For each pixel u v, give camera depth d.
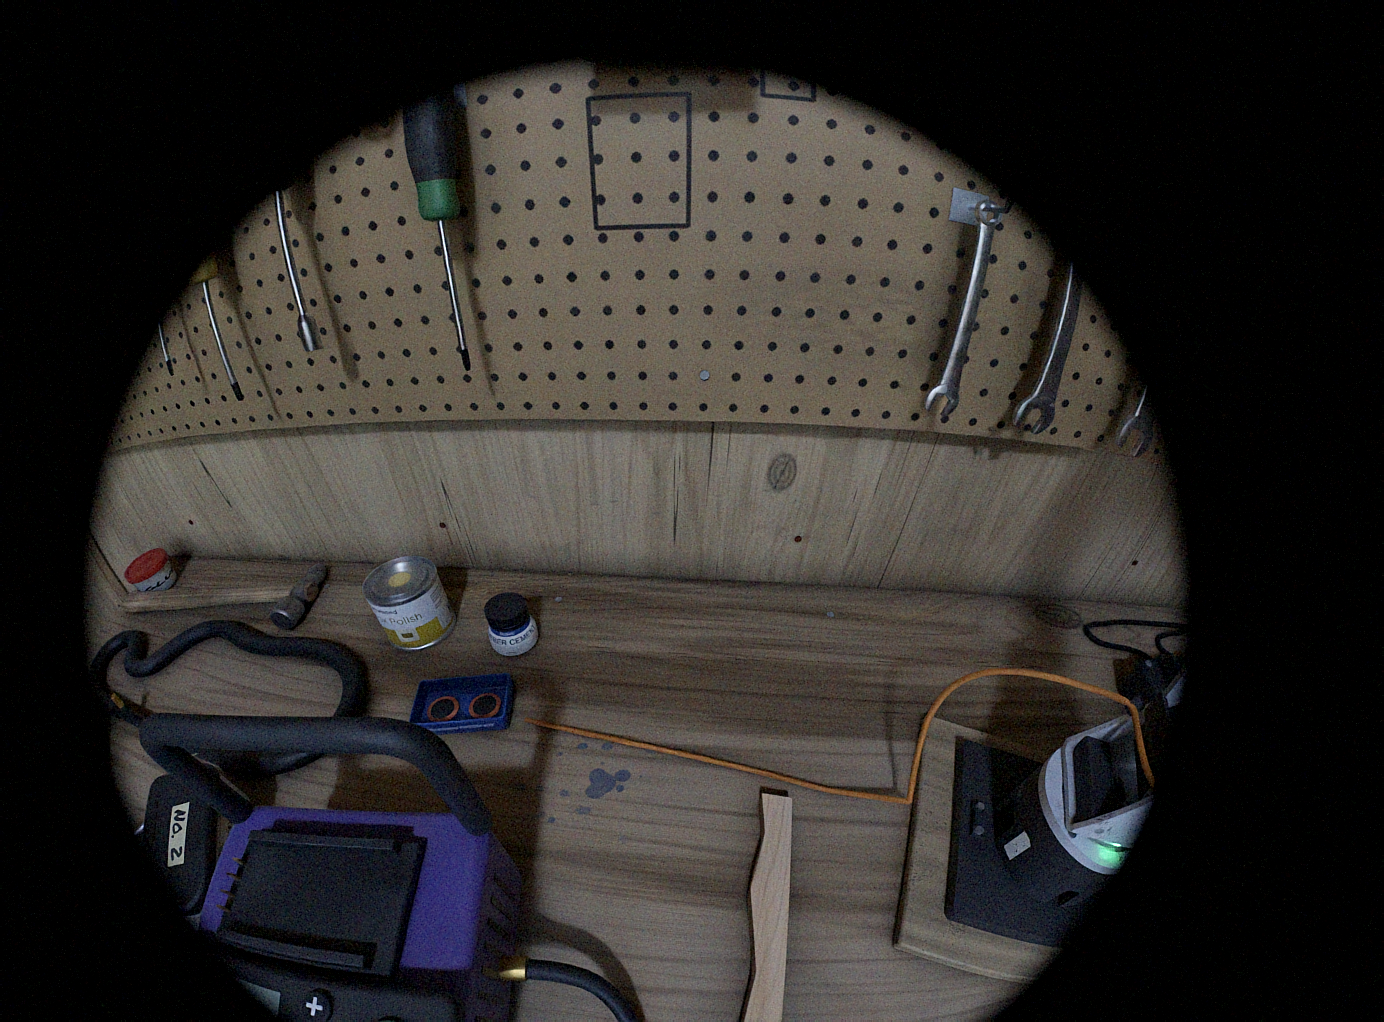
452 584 0.568
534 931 0.302
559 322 0.364
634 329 0.362
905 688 0.436
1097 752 0.253
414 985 0.201
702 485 0.481
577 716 0.428
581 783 0.381
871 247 0.301
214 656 0.492
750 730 0.411
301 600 0.530
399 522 0.560
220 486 0.550
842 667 0.458
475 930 0.225
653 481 0.485
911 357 0.348
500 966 0.250
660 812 0.362
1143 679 0.378
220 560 0.628
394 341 0.384
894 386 0.365
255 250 0.331
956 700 0.423
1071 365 0.326
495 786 0.381
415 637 0.478
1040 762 0.343
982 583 0.521
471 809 0.236
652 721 0.421
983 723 0.403
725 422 0.434
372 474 0.516
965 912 0.272
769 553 0.530
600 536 0.541
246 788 0.377
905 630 0.490
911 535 0.491
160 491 0.565
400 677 0.466
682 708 0.430
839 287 0.322
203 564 0.624
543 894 0.320
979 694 0.426
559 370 0.390
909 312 0.326
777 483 0.470
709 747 0.401
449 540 0.571
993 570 0.507
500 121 0.269
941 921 0.282
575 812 0.364
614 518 0.522
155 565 0.554
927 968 0.271
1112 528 0.446
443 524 0.553
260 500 0.559
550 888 0.323
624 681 0.454
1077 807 0.244
